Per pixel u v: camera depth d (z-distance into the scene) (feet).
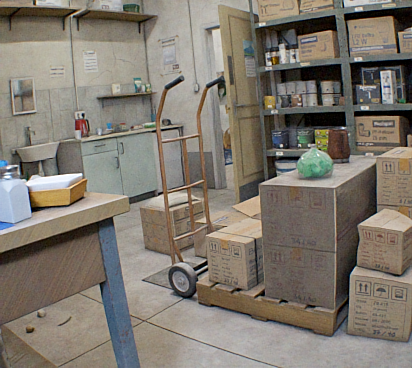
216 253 6.787
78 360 5.414
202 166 8.137
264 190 5.817
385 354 4.790
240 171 12.982
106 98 16.501
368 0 9.880
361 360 4.777
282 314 5.958
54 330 6.320
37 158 13.006
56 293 2.291
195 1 15.732
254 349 5.446
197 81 16.573
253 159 13.622
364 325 5.291
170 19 16.764
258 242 6.581
